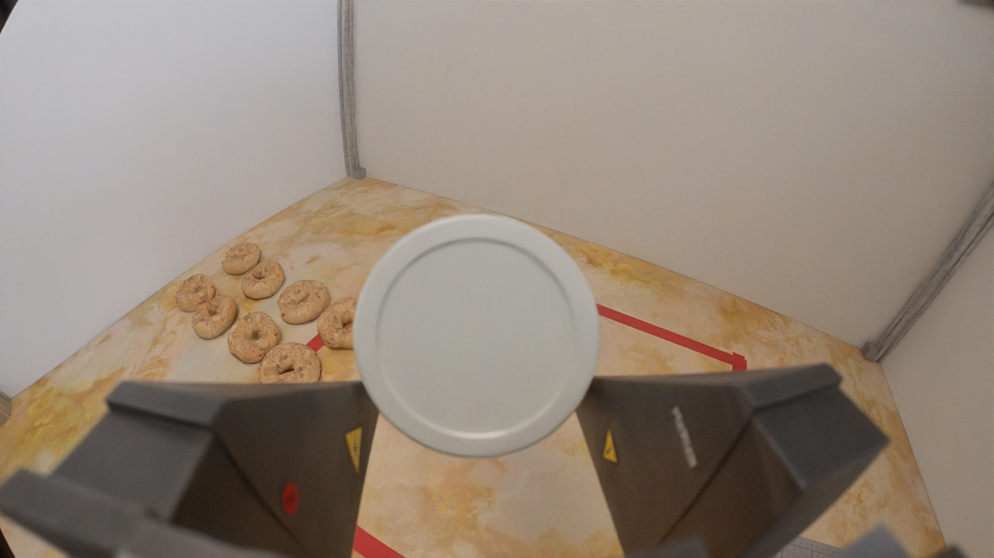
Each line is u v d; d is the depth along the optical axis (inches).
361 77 30.46
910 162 13.14
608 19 19.26
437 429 3.92
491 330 4.06
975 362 10.24
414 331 4.00
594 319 4.12
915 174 13.23
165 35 13.66
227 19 17.14
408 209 31.78
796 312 23.21
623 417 3.35
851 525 10.29
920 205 13.79
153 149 16.49
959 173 11.28
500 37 23.20
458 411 3.98
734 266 24.44
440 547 11.29
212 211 23.40
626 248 28.35
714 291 25.72
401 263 3.98
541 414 4.02
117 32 10.86
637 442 2.98
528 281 4.12
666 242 26.39
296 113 27.80
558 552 11.41
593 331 4.11
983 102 8.80
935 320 14.25
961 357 11.32
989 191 10.28
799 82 15.33
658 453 2.58
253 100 23.00
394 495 12.83
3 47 6.35
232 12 17.17
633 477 2.98
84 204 12.84
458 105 28.06
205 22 15.74
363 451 3.82
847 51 12.47
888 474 12.00
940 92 10.13
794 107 16.38
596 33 20.22
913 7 8.92
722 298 25.09
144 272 18.55
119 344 15.40
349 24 26.94
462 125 28.99
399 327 3.98
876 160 14.59
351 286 22.98
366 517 11.82
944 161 11.64
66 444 9.39
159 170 17.54
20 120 8.10
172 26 13.77
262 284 20.61
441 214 31.38
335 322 18.96
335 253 25.77
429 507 12.63
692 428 2.15
